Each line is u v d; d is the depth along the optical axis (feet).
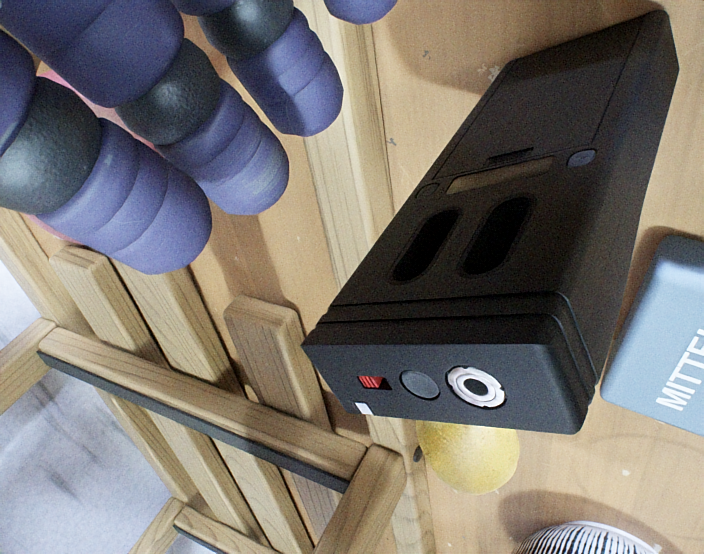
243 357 1.102
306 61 0.282
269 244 0.950
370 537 0.976
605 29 0.497
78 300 1.306
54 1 0.183
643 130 0.378
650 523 0.961
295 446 1.098
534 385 0.250
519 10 0.531
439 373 0.277
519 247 0.294
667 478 0.865
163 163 0.194
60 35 0.191
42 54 0.202
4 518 1.676
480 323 0.262
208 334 1.194
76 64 0.200
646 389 0.667
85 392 1.838
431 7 0.567
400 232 0.374
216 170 0.248
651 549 1.000
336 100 0.305
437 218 0.372
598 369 0.277
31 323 1.479
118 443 2.006
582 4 0.503
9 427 1.631
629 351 0.643
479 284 0.285
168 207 0.191
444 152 0.450
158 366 1.308
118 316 1.287
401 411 0.317
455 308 0.279
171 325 1.160
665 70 0.445
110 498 2.026
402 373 0.294
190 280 1.112
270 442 1.120
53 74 0.743
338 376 0.325
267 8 0.259
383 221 0.733
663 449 0.828
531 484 1.056
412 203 0.402
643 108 0.382
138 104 0.221
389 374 0.299
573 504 1.034
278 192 0.273
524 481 1.060
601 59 0.446
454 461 0.855
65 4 0.185
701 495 0.854
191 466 1.759
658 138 0.410
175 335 1.182
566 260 0.267
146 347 1.382
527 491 1.078
